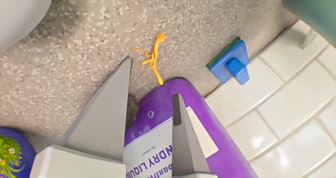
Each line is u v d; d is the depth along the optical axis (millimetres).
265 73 268
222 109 298
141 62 148
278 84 252
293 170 208
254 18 181
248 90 279
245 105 277
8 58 76
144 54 141
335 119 188
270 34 246
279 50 261
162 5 109
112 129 63
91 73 127
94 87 142
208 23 149
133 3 97
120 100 76
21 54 81
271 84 259
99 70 129
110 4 90
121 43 118
